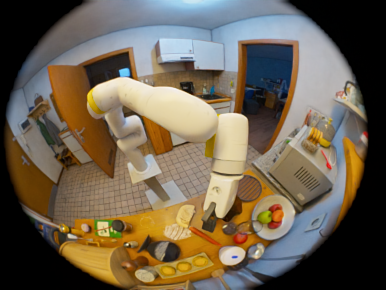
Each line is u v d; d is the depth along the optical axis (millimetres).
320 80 365
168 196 1113
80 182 1289
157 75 1611
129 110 3921
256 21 516
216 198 176
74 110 849
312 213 138
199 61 1400
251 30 701
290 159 343
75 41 461
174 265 171
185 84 1717
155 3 354
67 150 1429
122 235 280
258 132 2268
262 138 2071
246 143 196
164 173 1565
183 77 1809
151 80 1628
